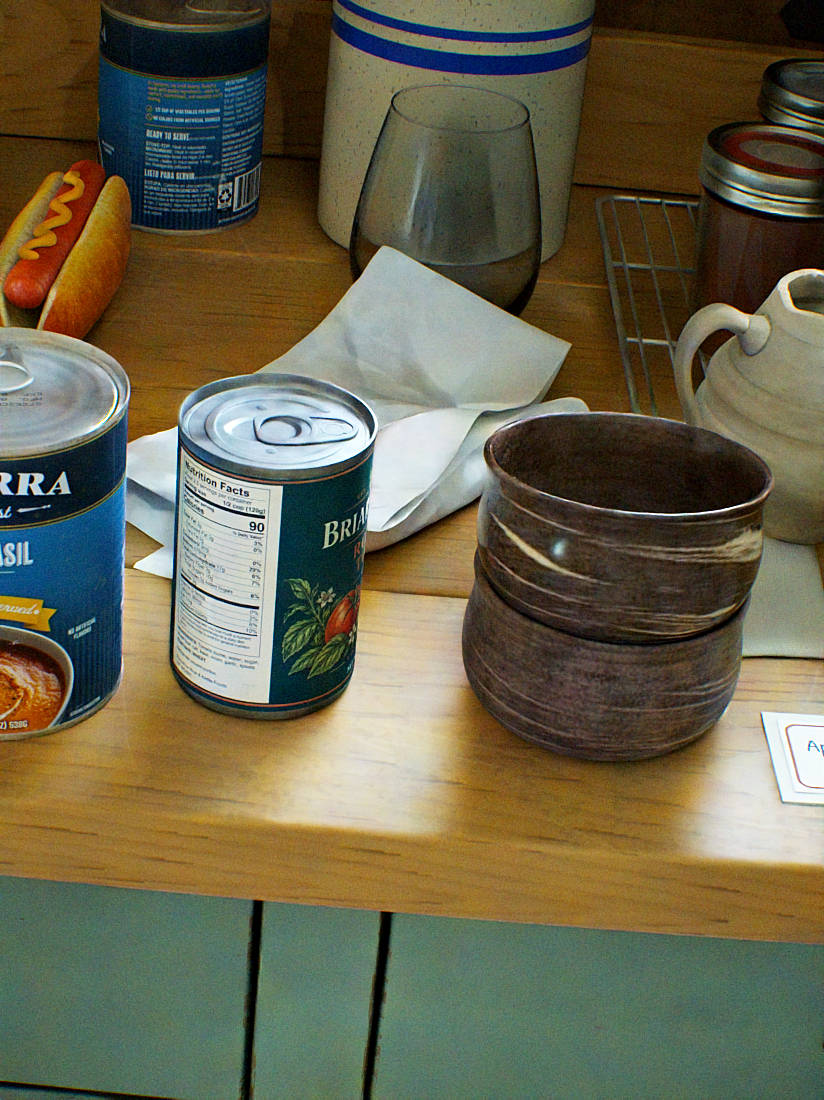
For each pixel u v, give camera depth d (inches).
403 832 27.60
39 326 36.92
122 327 39.30
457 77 40.02
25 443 26.60
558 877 27.77
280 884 28.02
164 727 29.05
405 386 37.15
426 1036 31.06
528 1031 30.93
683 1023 30.74
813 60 41.63
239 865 27.88
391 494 32.97
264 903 29.77
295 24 45.34
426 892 27.99
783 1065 31.14
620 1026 30.81
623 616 27.27
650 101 45.92
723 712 30.39
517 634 28.26
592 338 40.50
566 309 41.51
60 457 26.58
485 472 34.51
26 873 28.12
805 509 33.79
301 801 27.93
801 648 31.85
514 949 30.09
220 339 39.19
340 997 30.60
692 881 27.73
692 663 28.11
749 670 31.36
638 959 30.11
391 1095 31.74
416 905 28.12
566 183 42.73
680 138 46.33
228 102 41.90
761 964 30.09
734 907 27.94
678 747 28.91
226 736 29.00
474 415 34.65
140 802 27.63
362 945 30.06
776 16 46.41
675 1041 30.94
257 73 42.23
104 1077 31.80
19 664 27.91
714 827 28.13
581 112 42.56
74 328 37.16
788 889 27.75
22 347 28.83
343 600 28.89
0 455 26.20
